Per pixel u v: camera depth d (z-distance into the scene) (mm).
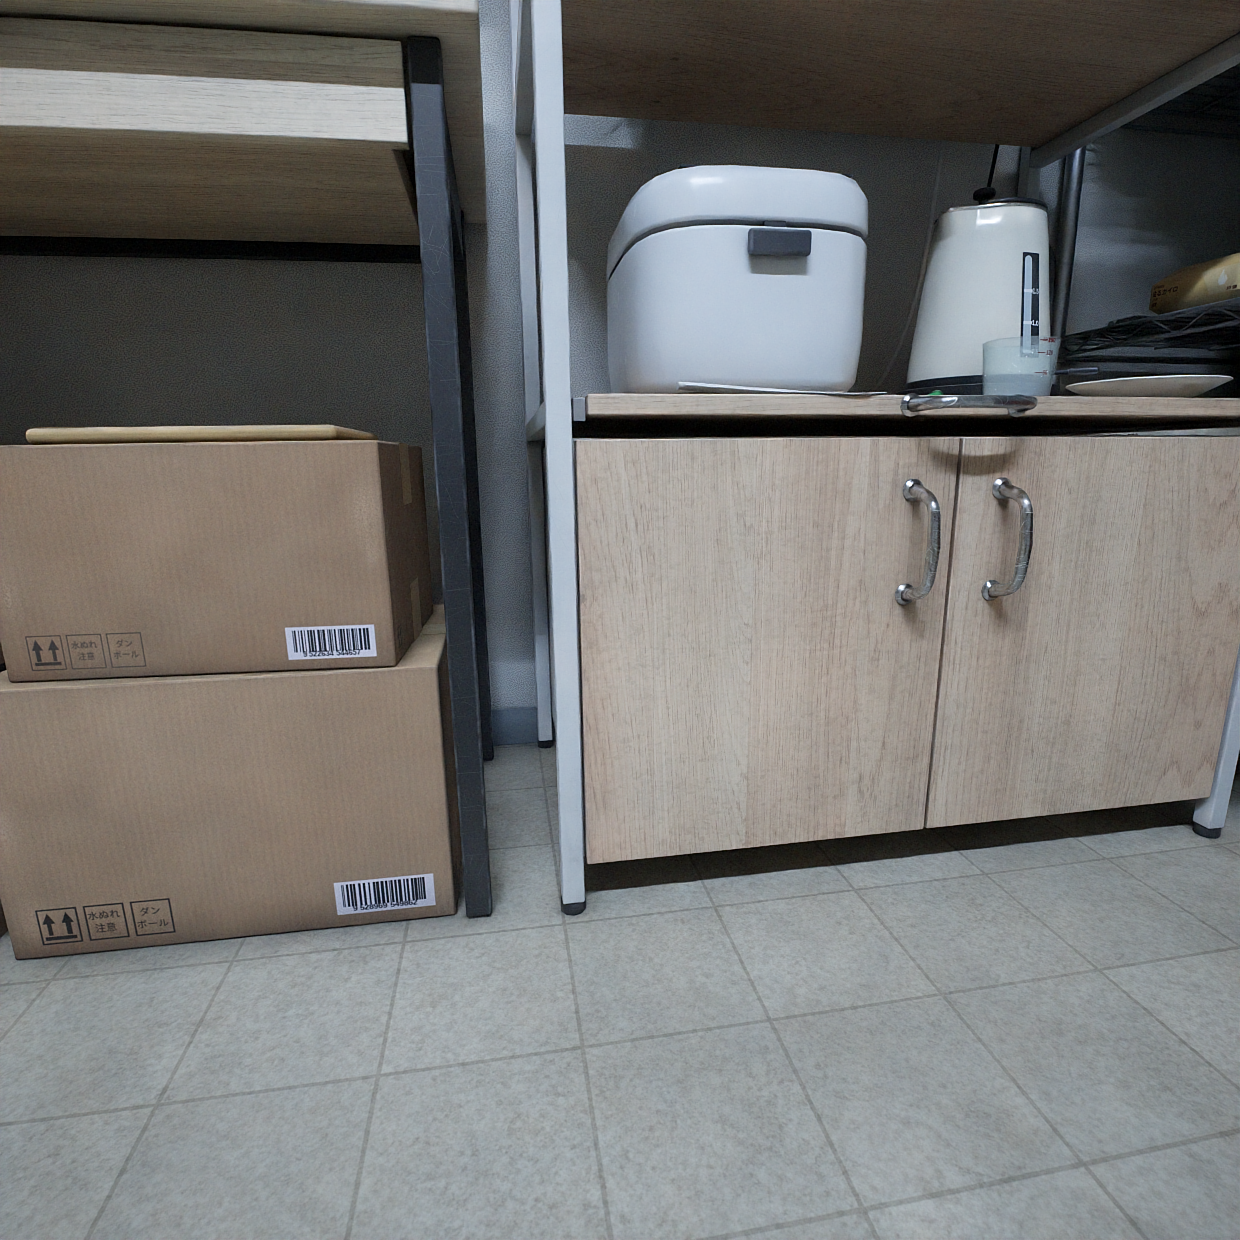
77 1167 447
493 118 935
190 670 618
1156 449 697
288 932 676
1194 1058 519
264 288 935
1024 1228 405
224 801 637
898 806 740
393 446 661
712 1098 495
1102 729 762
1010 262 759
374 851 672
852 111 909
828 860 790
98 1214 419
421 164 543
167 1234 408
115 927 647
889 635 693
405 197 702
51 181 641
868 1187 431
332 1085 509
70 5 479
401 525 686
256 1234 408
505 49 920
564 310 575
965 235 773
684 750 684
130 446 572
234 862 652
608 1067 522
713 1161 450
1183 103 1037
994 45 762
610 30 731
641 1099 495
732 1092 500
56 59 493
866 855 798
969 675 719
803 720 698
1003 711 735
